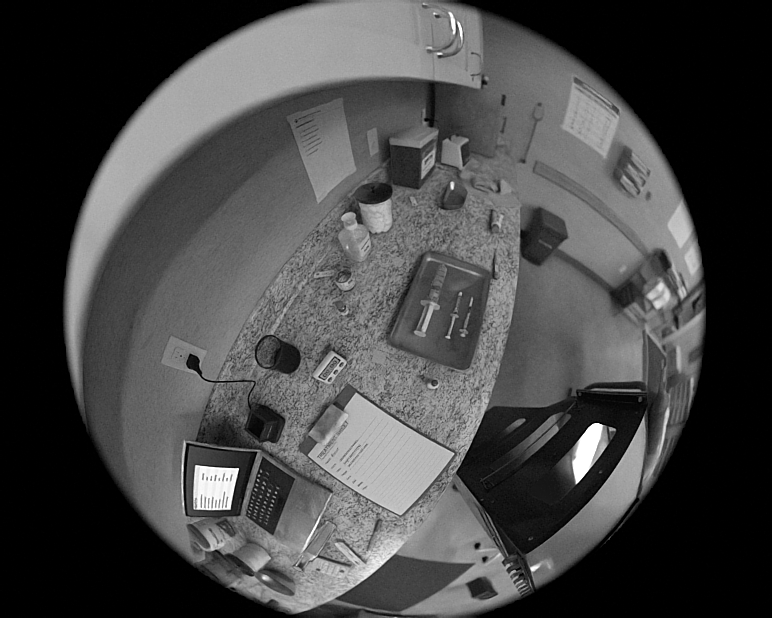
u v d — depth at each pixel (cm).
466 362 44.9
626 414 15.7
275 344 47.1
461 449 36.9
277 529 25.4
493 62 36.8
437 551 65.8
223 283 34.1
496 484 32.6
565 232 115.9
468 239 61.3
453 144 71.6
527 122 73.2
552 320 136.8
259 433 37.2
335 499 33.0
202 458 21.9
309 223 52.8
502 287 53.1
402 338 49.2
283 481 33.6
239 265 36.7
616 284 125.3
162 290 20.0
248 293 42.3
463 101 63.2
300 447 39.0
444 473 34.7
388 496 32.8
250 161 26.2
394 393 44.1
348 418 41.8
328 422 40.8
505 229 62.9
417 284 55.0
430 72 12.1
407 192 74.4
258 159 27.5
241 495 28.3
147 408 16.3
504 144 101.1
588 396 37.2
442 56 9.8
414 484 33.8
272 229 41.5
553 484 23.3
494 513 21.8
